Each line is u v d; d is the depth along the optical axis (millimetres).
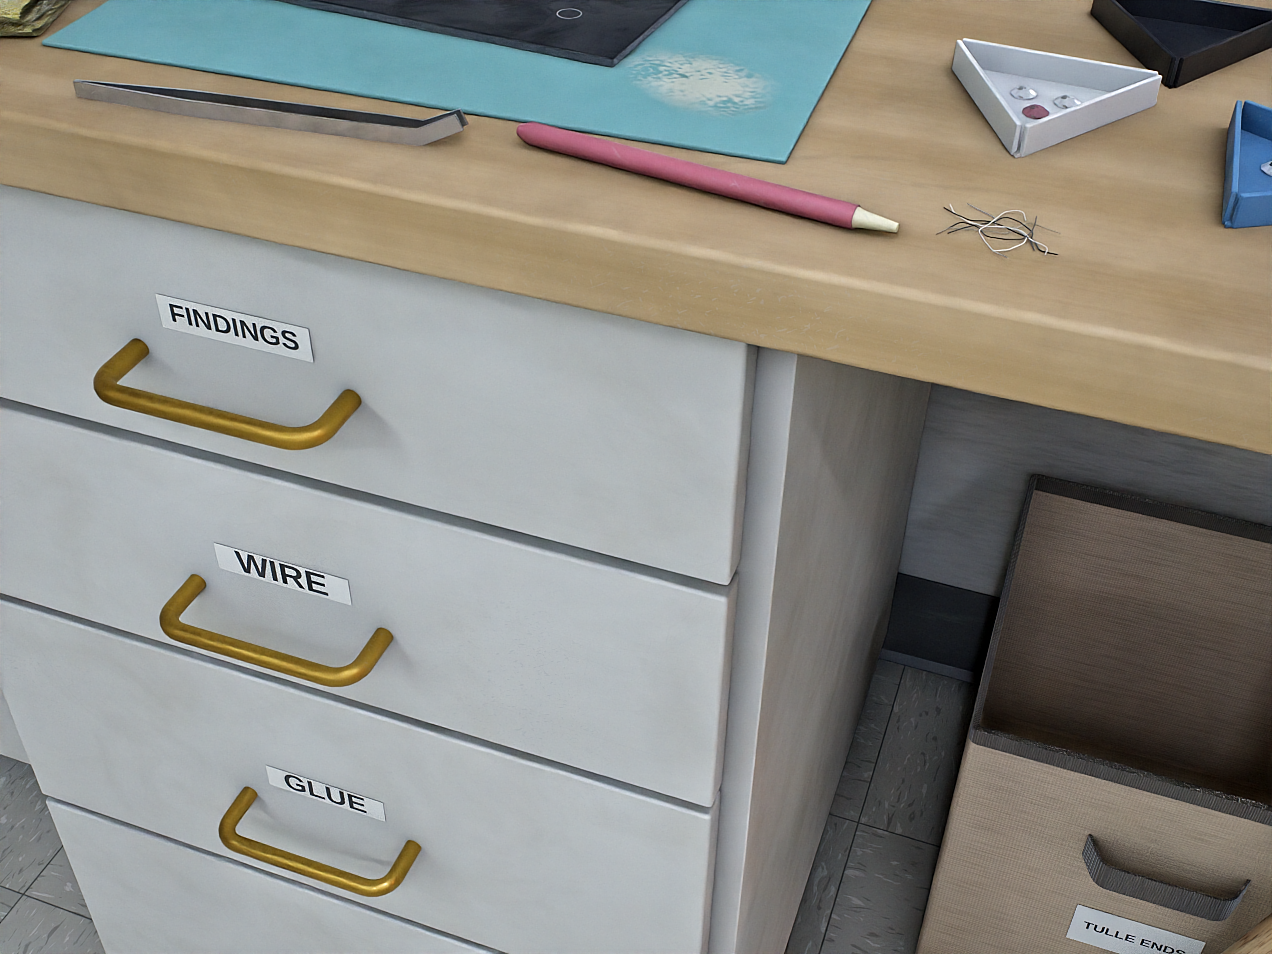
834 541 743
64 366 621
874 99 533
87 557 702
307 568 647
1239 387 409
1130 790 903
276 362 573
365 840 772
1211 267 442
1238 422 416
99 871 908
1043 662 1233
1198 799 887
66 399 634
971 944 1054
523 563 594
